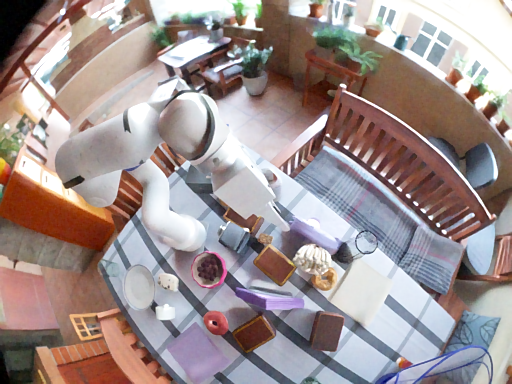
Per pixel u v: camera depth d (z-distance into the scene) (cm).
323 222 69.5
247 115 188.5
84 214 104.1
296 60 183.8
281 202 71.8
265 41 178.7
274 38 168.2
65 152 13.5
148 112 19.8
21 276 71.6
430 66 100.5
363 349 54.9
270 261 58.7
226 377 51.3
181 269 63.3
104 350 74.4
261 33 175.4
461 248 75.6
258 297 51.4
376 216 102.7
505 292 63.0
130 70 283.5
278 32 156.8
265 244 66.9
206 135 20.6
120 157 17.5
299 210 70.9
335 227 68.9
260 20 159.6
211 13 165.8
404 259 92.2
